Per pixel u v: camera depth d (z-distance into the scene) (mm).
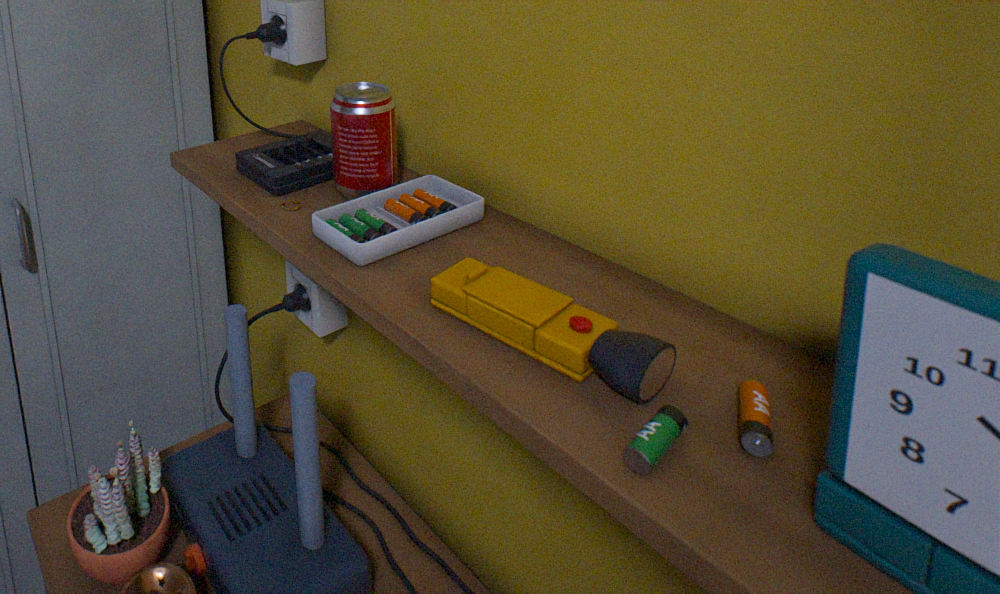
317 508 749
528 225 646
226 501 826
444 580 779
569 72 589
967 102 373
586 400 430
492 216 669
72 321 1135
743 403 402
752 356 456
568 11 580
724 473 372
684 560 338
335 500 890
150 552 781
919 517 297
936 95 383
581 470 386
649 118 532
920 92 389
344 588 727
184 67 1167
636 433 402
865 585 310
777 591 310
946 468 286
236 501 825
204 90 1191
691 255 519
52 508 908
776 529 339
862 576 314
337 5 869
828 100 428
